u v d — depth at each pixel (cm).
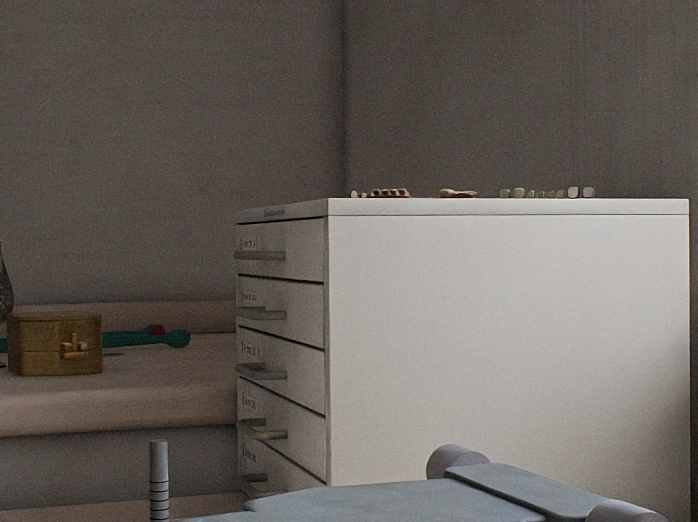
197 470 112.3
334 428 80.6
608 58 107.7
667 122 98.8
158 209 175.9
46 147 170.8
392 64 162.7
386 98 165.3
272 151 181.3
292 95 182.2
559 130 116.9
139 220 175.1
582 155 112.6
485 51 133.4
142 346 154.0
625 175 105.3
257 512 40.1
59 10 171.1
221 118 178.8
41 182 170.6
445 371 83.1
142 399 108.9
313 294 83.6
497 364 84.4
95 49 172.8
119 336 149.3
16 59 169.3
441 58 145.8
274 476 95.4
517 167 126.0
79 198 172.3
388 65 164.3
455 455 47.6
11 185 169.3
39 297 170.7
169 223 176.5
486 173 133.6
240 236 106.1
